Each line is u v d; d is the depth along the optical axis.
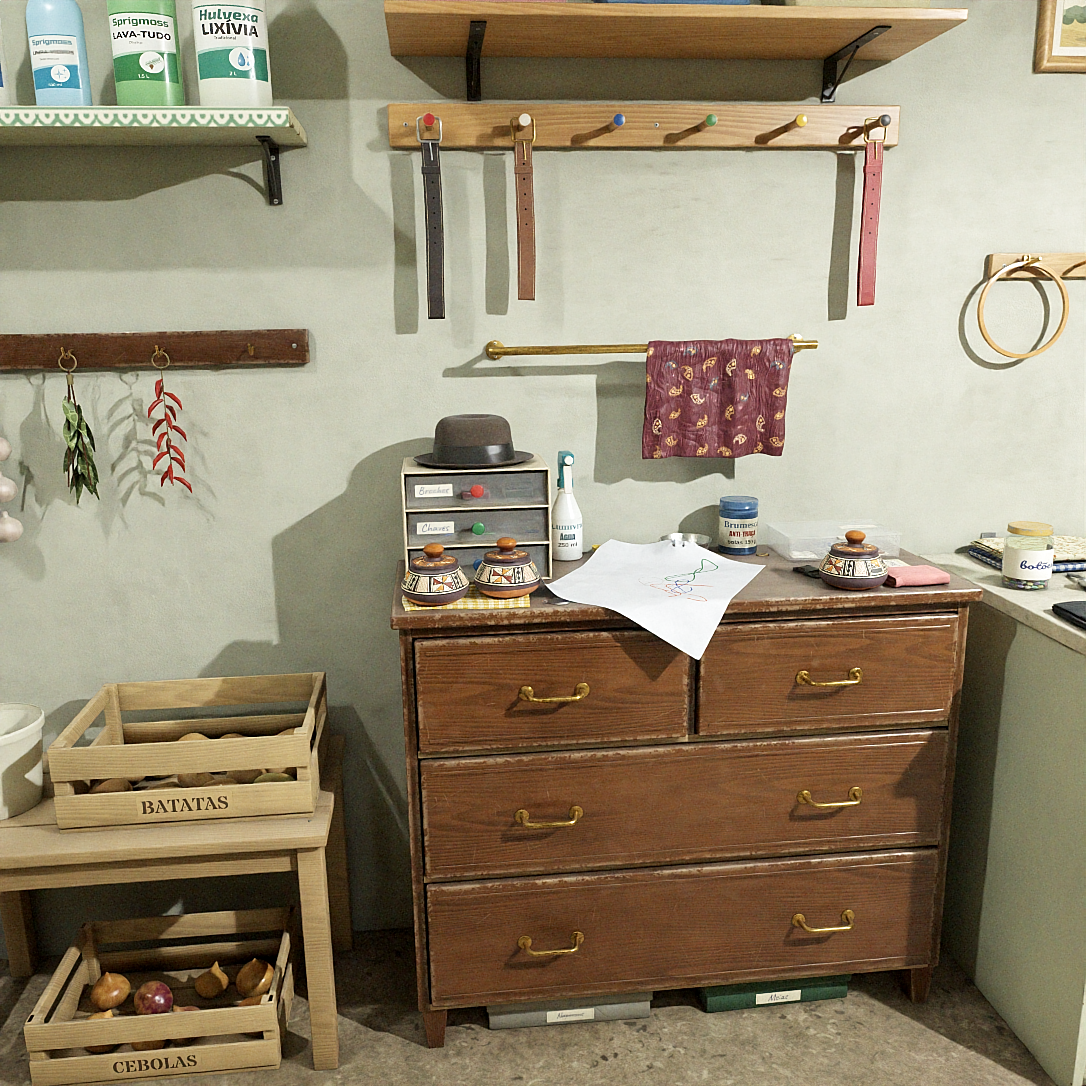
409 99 1.710
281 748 1.584
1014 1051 1.696
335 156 1.718
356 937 2.039
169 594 1.859
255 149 1.702
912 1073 1.652
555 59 1.721
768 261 1.838
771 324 1.865
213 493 1.826
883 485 1.962
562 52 1.683
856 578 1.587
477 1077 1.659
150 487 1.811
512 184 1.760
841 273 1.858
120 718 1.831
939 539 2.001
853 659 1.623
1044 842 1.626
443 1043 1.726
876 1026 1.761
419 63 1.699
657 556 1.820
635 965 1.710
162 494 1.816
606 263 1.808
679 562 1.792
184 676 1.898
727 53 1.709
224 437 1.805
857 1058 1.687
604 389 1.860
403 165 1.733
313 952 1.627
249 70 1.514
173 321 1.751
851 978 1.888
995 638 1.746
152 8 1.483
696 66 1.748
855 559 1.595
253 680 1.847
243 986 1.823
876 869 1.718
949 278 1.882
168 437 1.742
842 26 1.556
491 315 1.807
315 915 1.613
